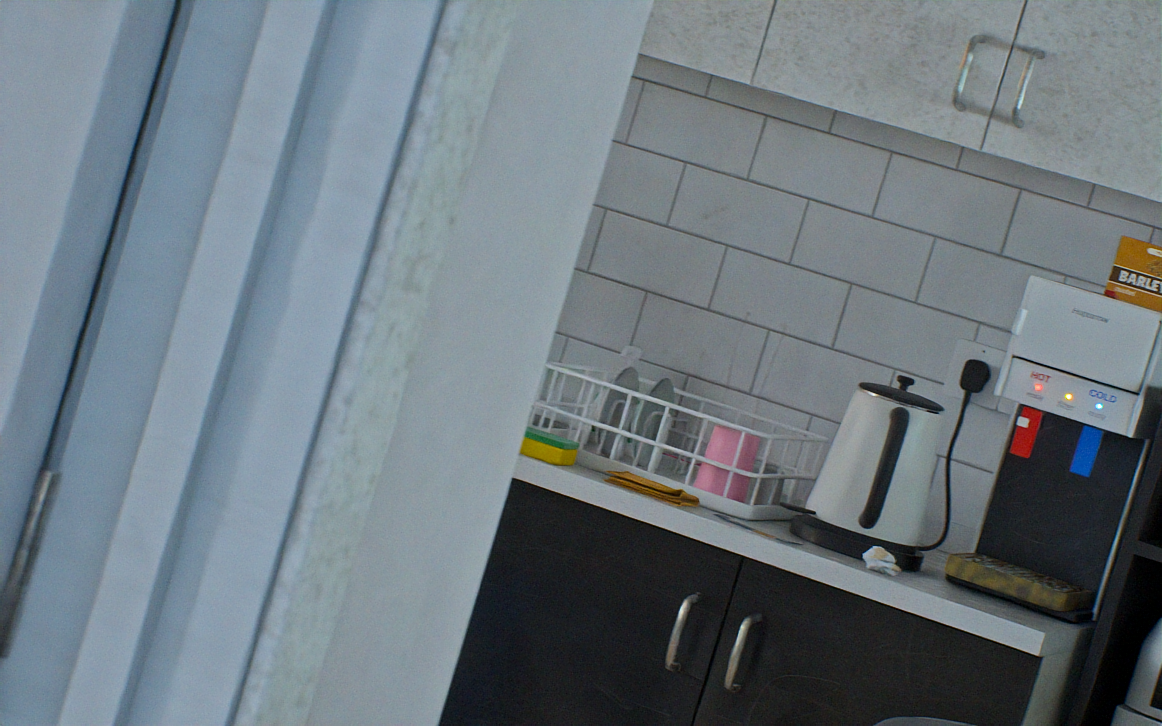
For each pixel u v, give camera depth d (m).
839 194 4.980
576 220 1.739
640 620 4.453
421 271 1.561
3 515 1.564
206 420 1.547
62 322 1.560
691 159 5.065
